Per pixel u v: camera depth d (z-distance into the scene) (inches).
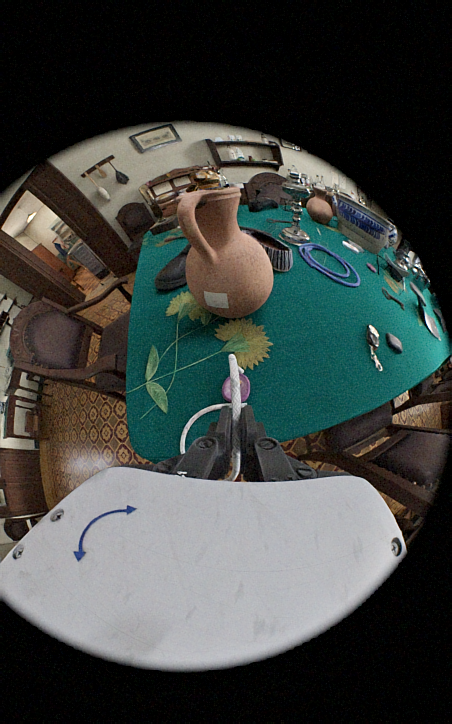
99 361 18.54
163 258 14.53
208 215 3.23
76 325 26.46
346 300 6.26
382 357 4.53
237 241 4.35
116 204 28.61
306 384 7.04
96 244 46.32
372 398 4.81
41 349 18.97
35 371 18.00
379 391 4.54
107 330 31.56
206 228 4.05
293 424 6.91
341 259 6.19
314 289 7.55
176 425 9.27
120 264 63.42
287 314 8.15
